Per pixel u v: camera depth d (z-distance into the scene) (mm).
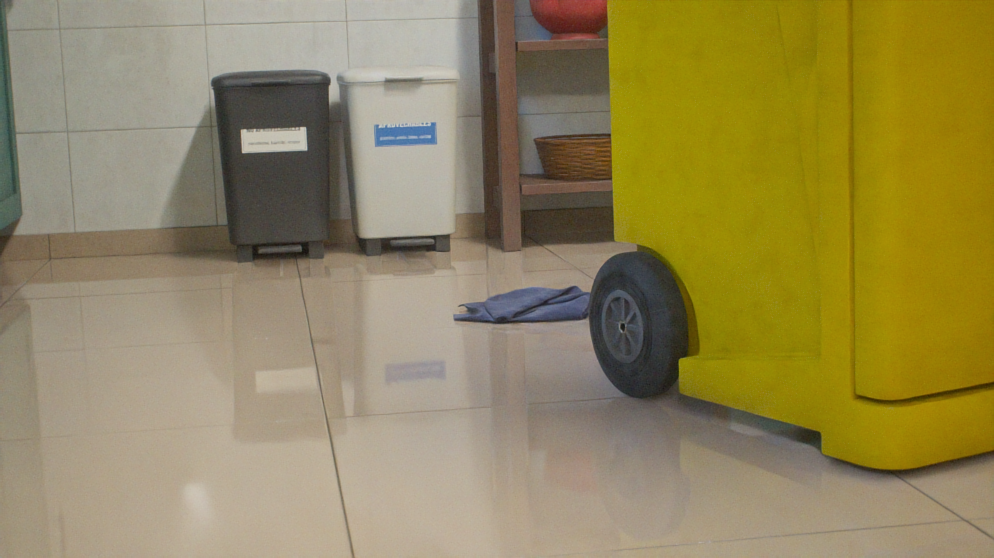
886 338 1575
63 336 2616
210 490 1644
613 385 2096
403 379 2178
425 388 2114
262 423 1940
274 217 3482
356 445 1817
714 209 1856
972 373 1632
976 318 1627
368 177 3502
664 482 1621
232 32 3681
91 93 3649
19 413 2042
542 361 2274
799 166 1709
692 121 1877
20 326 2732
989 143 1609
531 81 3821
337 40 3725
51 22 3609
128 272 3399
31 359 2417
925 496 1541
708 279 1882
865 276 1584
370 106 3470
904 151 1548
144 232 3711
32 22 3601
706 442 1779
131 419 1986
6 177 3504
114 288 3160
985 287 1629
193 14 3659
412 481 1656
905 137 1547
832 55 1593
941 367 1607
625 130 2009
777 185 1746
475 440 1822
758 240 1787
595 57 3838
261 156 3450
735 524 1471
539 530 1472
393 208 3527
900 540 1407
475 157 3827
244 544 1457
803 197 1708
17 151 3634
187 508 1580
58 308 2923
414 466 1716
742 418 1887
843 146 1593
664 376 1941
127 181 3694
